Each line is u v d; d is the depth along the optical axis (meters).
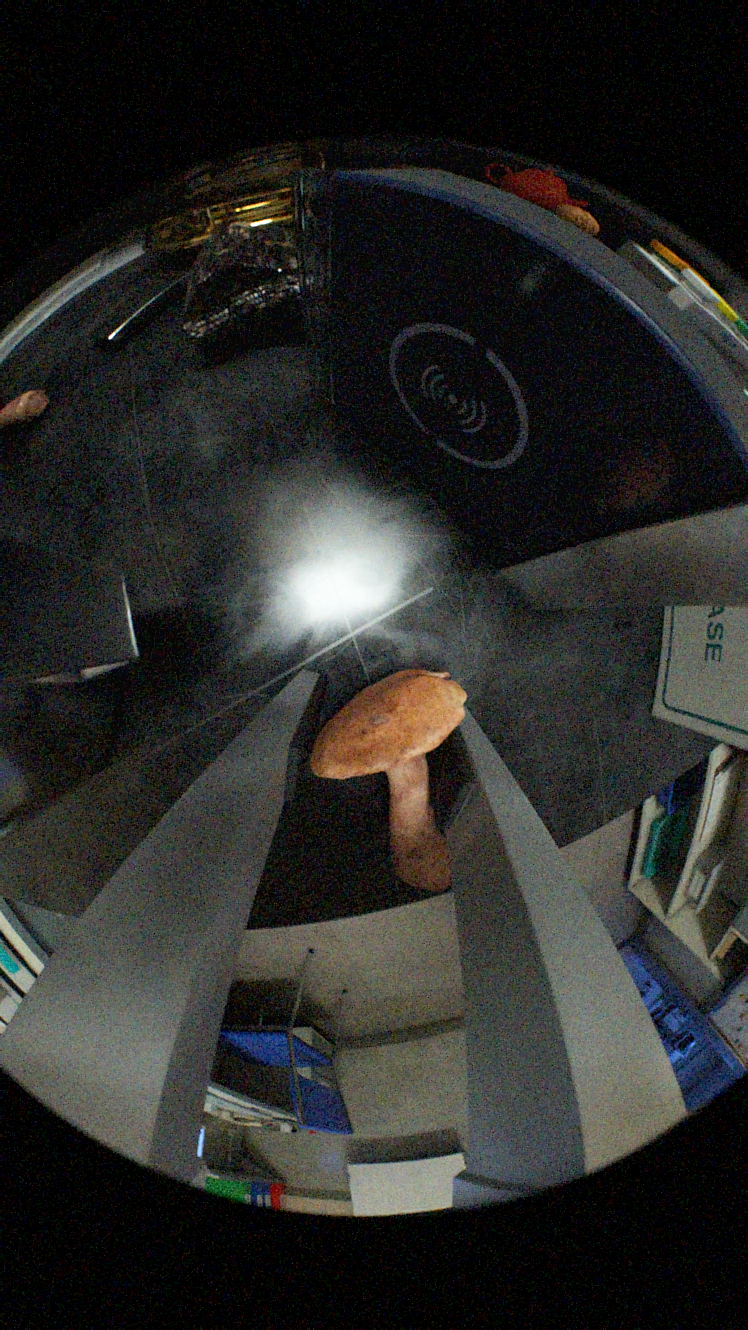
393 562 0.090
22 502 0.071
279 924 0.106
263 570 0.088
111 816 0.094
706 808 0.733
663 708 0.099
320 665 0.093
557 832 0.110
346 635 0.092
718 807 0.742
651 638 0.102
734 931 0.418
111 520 0.080
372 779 0.099
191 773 0.094
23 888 0.095
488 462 0.057
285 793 0.062
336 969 1.149
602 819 0.112
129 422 0.074
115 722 0.089
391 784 0.077
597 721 0.104
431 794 0.102
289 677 0.093
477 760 0.064
